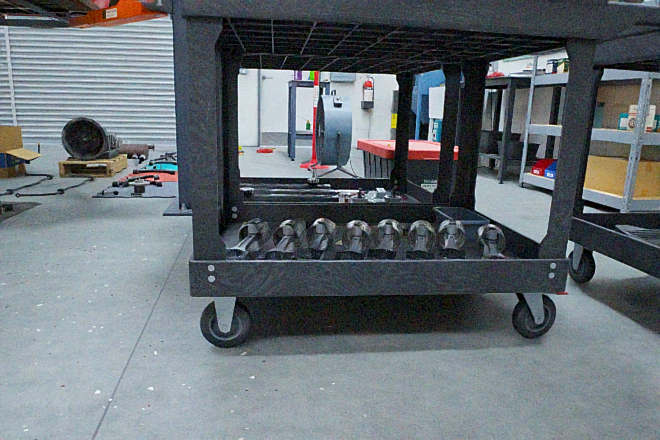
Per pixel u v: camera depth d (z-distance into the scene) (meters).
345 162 4.090
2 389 0.944
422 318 1.356
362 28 1.044
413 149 2.437
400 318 1.352
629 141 2.742
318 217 1.700
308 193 2.092
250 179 2.311
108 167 3.715
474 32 1.057
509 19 0.985
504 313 1.404
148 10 2.687
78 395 0.939
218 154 1.653
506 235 1.450
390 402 0.957
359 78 7.003
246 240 1.318
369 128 7.205
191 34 0.938
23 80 6.232
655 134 2.694
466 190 1.720
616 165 2.930
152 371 1.039
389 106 7.174
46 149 5.824
